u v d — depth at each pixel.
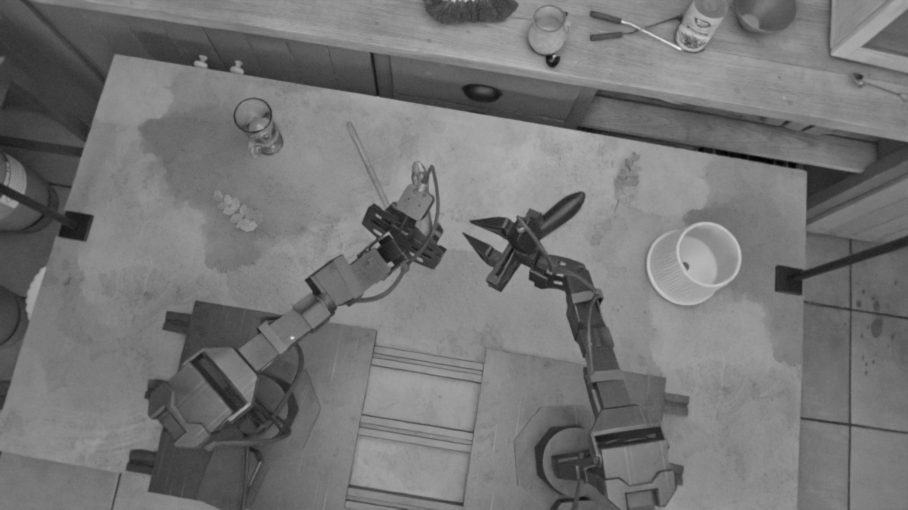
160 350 1.294
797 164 1.932
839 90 1.376
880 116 1.366
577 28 1.376
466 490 1.218
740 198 1.440
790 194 1.449
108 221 1.351
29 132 2.189
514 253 1.034
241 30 1.363
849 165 1.753
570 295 0.989
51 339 1.287
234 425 1.016
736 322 1.371
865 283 2.221
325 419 1.235
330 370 1.258
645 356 1.344
